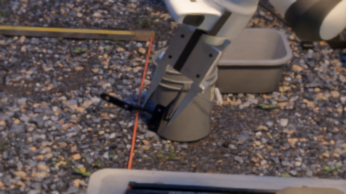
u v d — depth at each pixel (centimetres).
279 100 368.3
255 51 391.6
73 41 411.6
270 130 347.8
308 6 140.8
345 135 346.6
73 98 365.8
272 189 171.8
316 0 140.5
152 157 329.2
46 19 433.0
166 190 172.2
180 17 142.0
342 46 409.6
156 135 342.0
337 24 142.8
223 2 142.6
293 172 322.4
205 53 149.0
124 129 346.9
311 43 409.2
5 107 357.7
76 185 312.9
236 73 366.2
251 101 366.3
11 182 314.6
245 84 369.3
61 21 430.9
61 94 369.2
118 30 419.4
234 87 369.9
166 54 151.6
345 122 353.9
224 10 143.0
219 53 148.1
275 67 365.9
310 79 384.5
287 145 338.2
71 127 345.8
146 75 384.4
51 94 368.0
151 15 430.4
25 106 358.9
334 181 178.4
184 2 143.2
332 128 350.3
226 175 179.4
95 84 375.9
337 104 365.8
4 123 349.0
